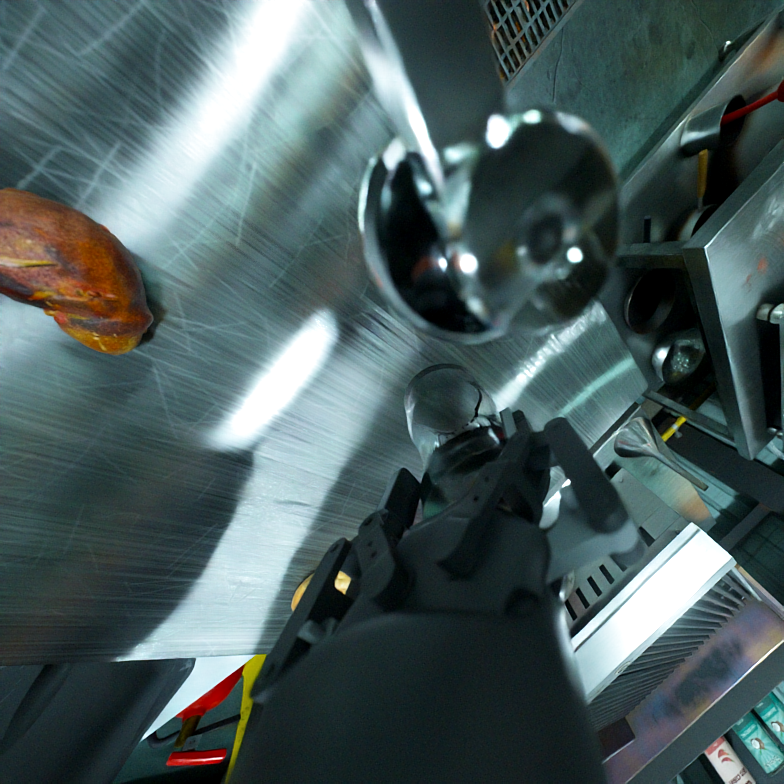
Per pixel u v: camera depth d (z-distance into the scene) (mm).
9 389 174
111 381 191
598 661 341
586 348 355
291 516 293
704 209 870
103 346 165
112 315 157
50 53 132
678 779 900
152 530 244
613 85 828
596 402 410
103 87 142
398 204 68
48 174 146
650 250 573
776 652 745
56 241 132
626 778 716
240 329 207
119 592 256
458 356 288
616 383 410
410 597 84
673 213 924
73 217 138
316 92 171
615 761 744
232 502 261
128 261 156
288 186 184
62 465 201
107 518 226
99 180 154
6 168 141
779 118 740
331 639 53
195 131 159
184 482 237
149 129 153
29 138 140
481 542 88
